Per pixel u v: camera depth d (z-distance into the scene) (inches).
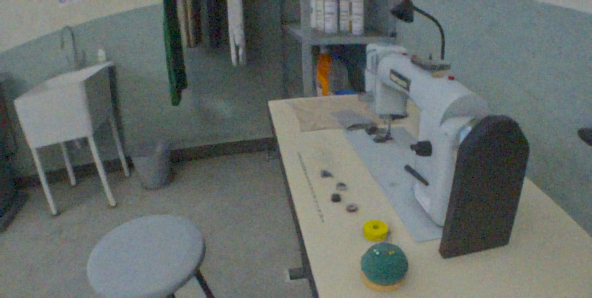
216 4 75.40
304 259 23.79
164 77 91.63
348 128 40.04
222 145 105.65
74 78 80.78
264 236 74.24
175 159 104.92
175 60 78.46
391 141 36.76
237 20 68.90
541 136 29.47
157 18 82.50
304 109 46.16
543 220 24.71
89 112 71.25
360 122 40.86
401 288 20.10
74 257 68.03
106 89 81.43
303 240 24.17
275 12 88.26
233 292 61.12
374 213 26.45
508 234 21.97
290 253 69.64
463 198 19.47
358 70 84.33
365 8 71.70
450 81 22.11
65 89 65.60
